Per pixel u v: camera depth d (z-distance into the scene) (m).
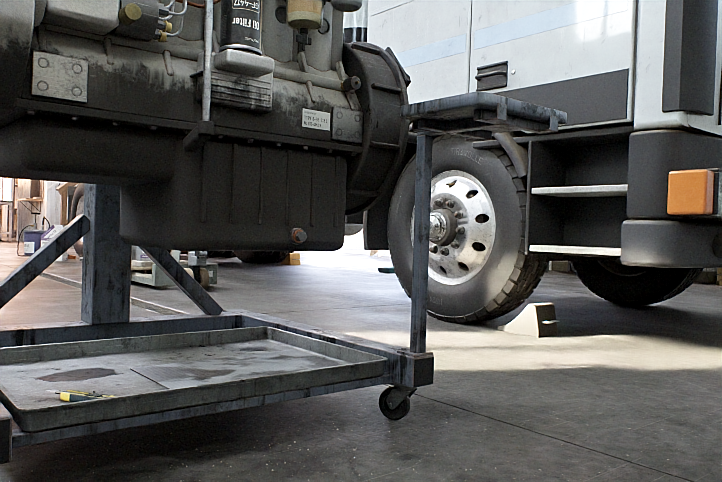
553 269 9.651
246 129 1.488
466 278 3.572
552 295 5.550
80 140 1.282
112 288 2.022
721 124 2.767
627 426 1.746
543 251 3.056
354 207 1.890
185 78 1.388
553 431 1.679
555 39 3.011
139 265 5.374
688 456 1.519
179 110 1.382
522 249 3.253
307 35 1.508
